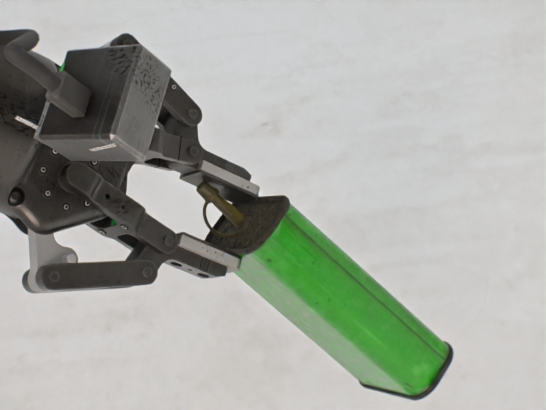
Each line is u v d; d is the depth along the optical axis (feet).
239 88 2.885
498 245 2.652
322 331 1.855
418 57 2.889
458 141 2.777
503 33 2.903
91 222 1.742
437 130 2.794
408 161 2.763
